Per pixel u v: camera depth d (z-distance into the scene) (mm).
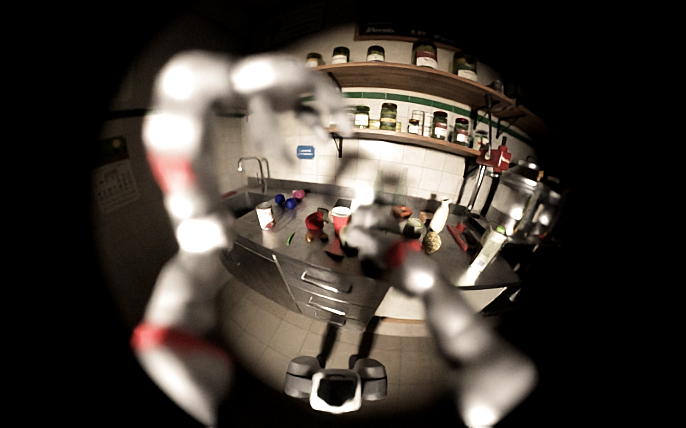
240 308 733
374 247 225
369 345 647
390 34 418
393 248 199
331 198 924
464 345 55
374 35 437
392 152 762
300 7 356
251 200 980
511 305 336
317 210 684
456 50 349
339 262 408
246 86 72
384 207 843
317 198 906
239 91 73
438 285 132
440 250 465
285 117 810
